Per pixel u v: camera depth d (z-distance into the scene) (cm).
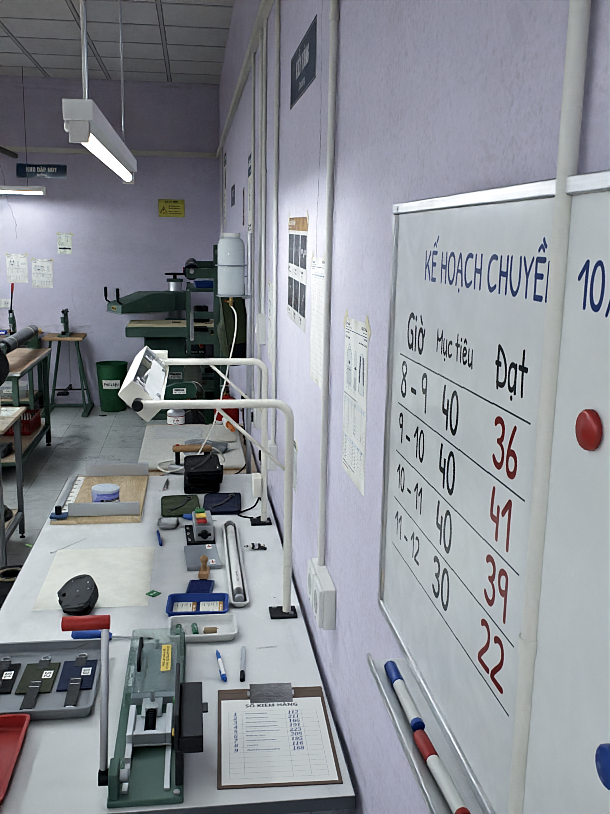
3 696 170.4
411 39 107.4
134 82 816.5
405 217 108.0
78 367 864.9
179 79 807.1
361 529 142.4
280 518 276.1
